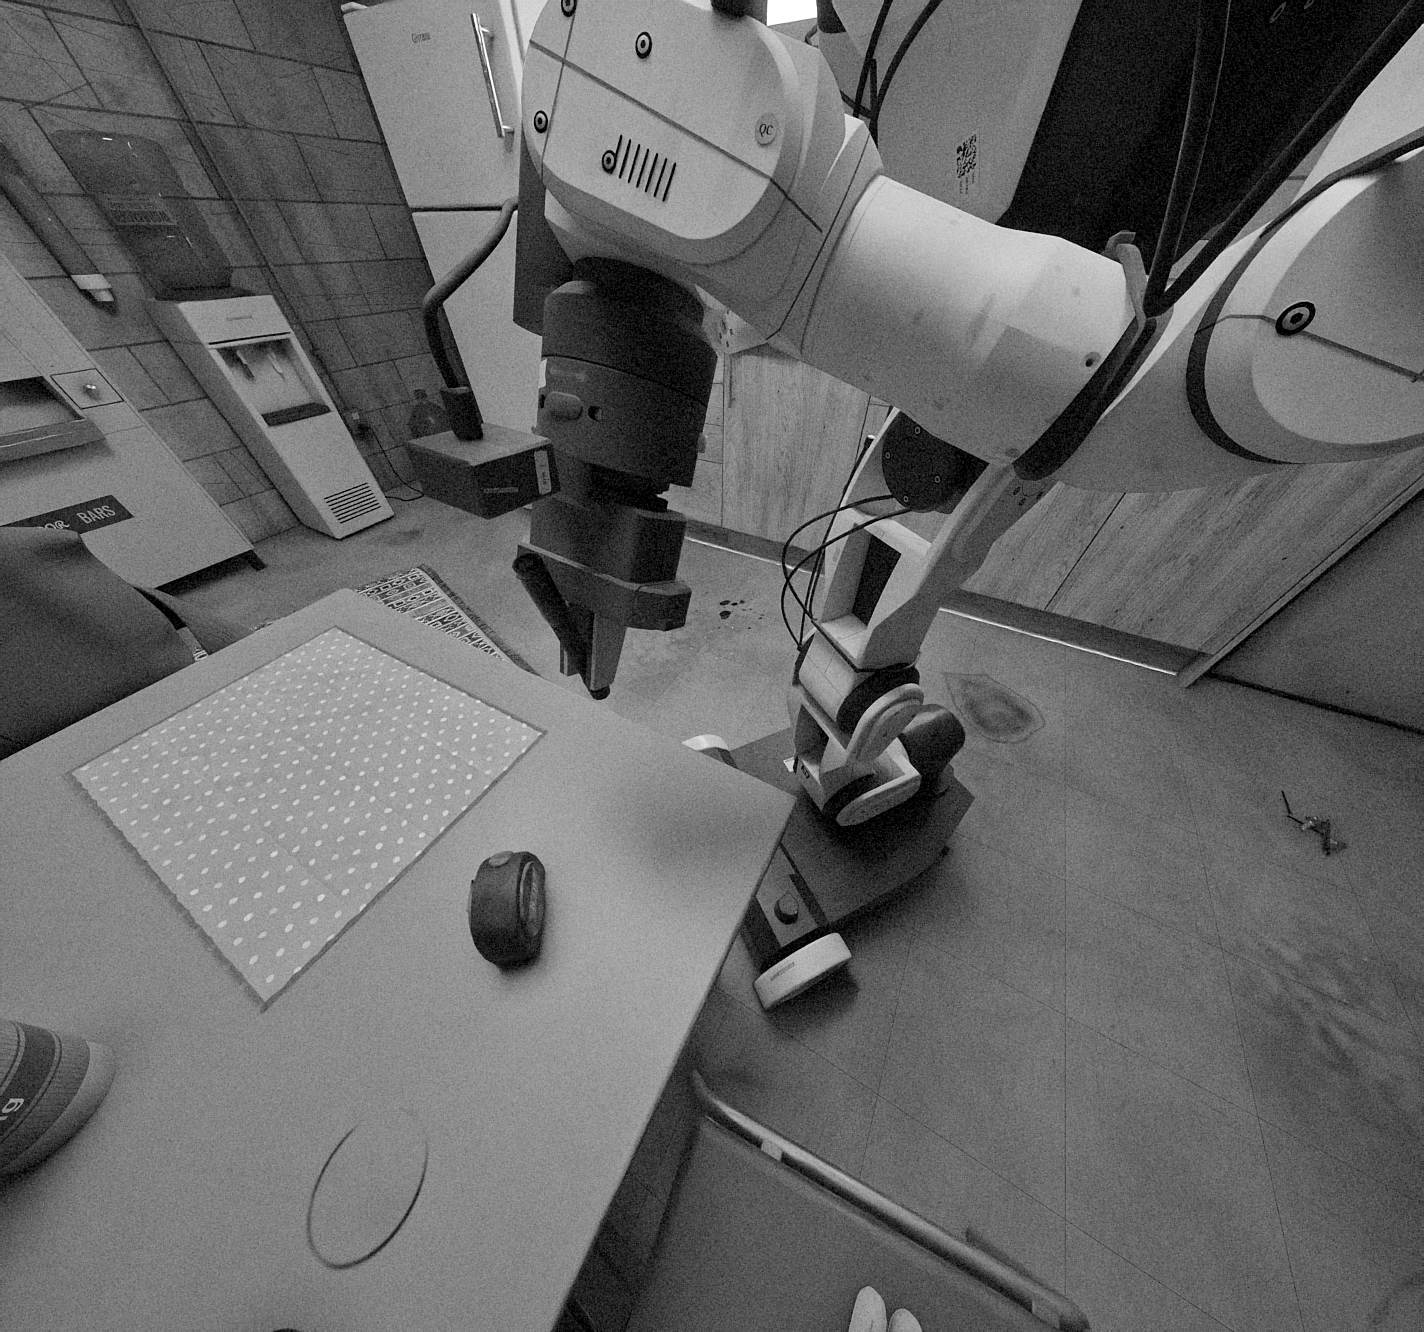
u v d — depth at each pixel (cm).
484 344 185.6
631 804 42.6
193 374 184.5
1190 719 142.6
